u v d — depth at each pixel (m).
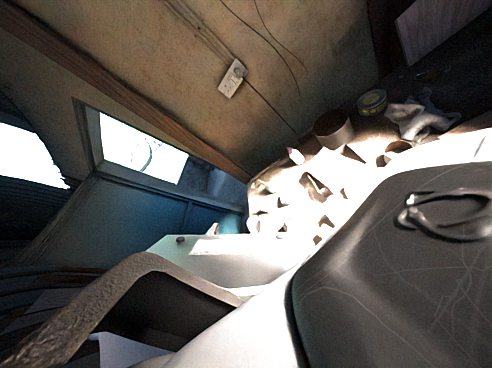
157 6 0.389
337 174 0.420
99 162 1.138
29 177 1.119
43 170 1.076
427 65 0.362
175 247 0.072
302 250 0.074
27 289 1.408
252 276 0.051
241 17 0.449
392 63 0.568
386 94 0.417
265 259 0.064
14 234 1.444
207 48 0.526
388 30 0.467
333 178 0.427
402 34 0.354
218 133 0.908
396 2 0.385
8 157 0.902
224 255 0.067
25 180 1.153
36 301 1.349
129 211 1.159
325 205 0.516
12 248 1.459
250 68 0.610
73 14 0.374
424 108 0.304
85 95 0.585
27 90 0.521
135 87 0.609
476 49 0.293
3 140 0.791
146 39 0.464
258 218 0.728
